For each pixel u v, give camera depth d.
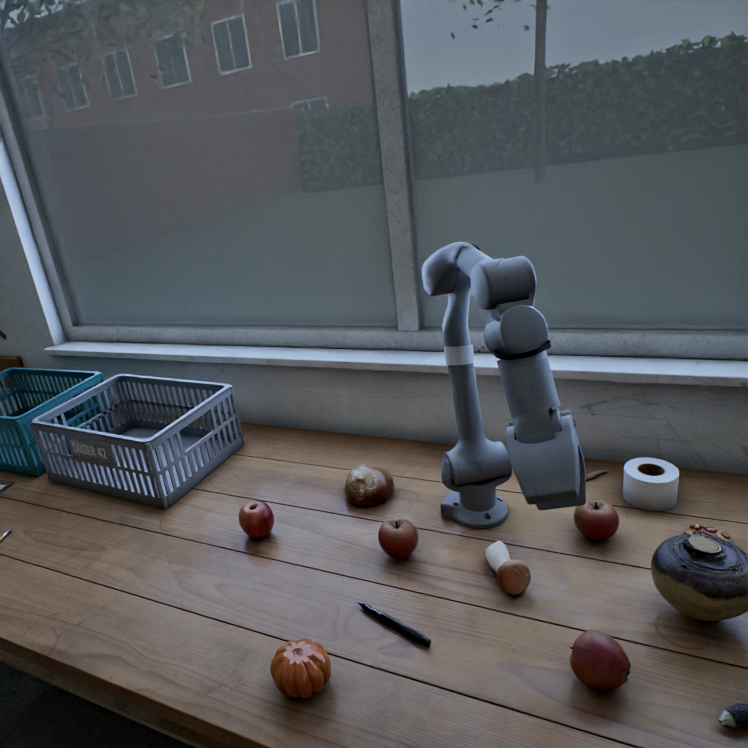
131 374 1.830
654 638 0.821
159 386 1.616
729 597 0.764
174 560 1.142
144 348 1.765
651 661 0.790
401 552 1.016
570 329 1.252
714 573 0.775
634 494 1.073
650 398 1.162
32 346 2.004
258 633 0.940
